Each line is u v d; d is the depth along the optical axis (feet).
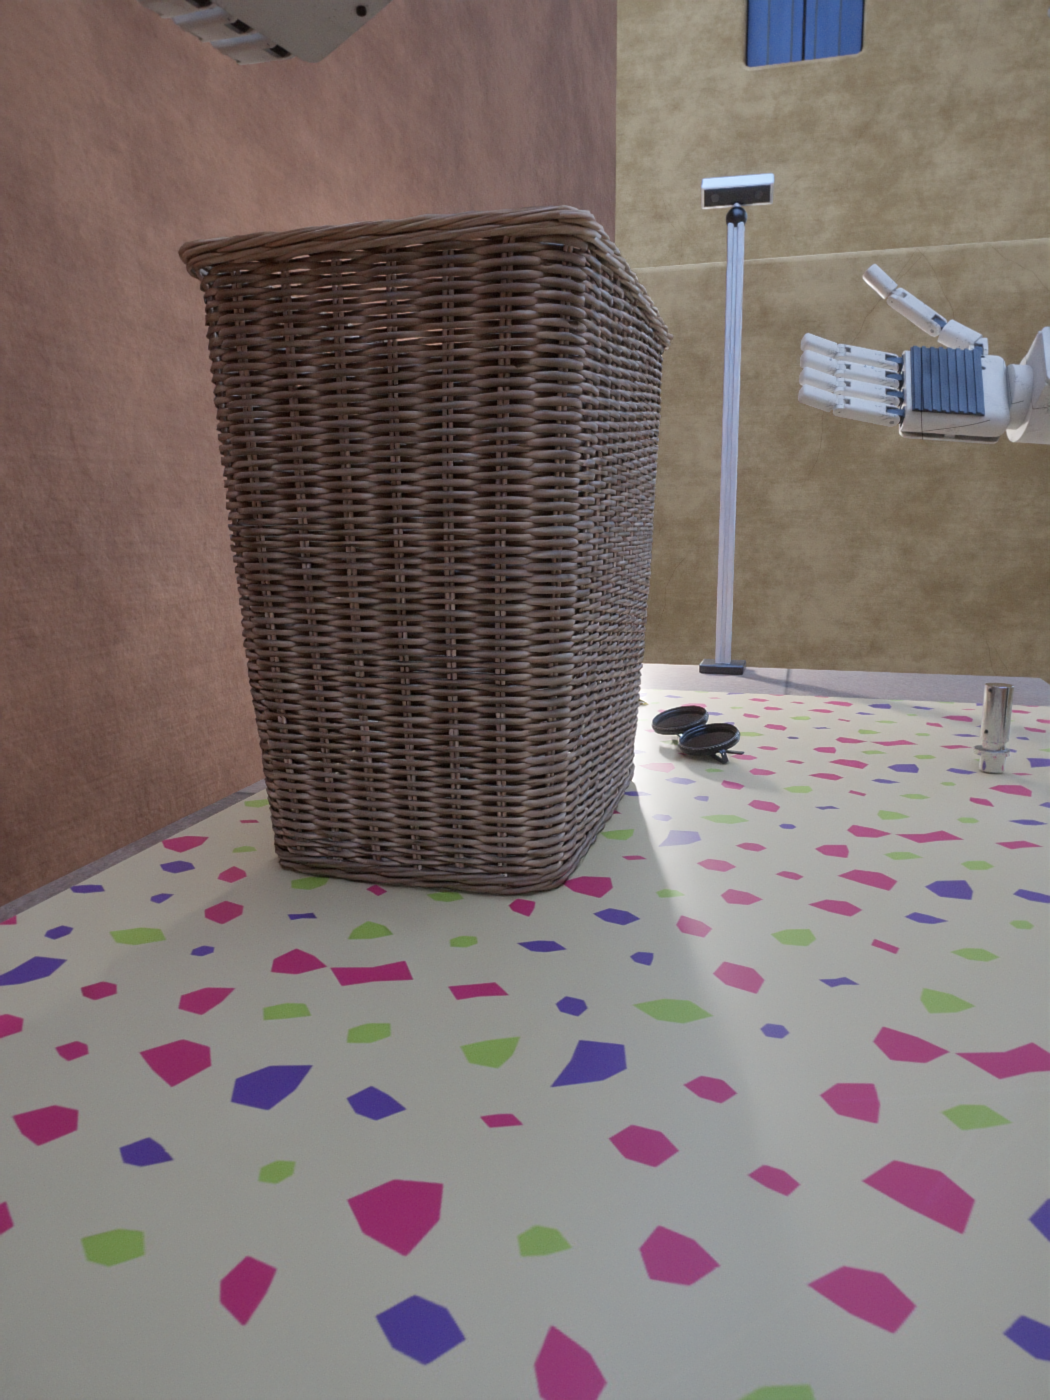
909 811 2.262
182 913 1.711
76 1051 1.265
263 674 1.802
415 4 4.045
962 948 1.544
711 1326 0.825
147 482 2.543
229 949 1.566
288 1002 1.393
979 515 14.735
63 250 2.212
